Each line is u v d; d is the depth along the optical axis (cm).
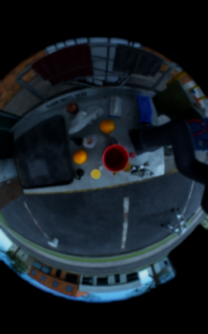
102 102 32.5
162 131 16.4
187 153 10.7
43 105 27.3
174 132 12.1
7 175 31.8
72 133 35.7
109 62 28.6
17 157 39.0
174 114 50.6
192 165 10.0
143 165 38.9
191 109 22.5
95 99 32.1
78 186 42.1
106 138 36.7
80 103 32.8
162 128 16.2
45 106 28.8
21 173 41.4
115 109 28.6
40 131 35.5
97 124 35.3
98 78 61.7
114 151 37.2
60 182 41.3
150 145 26.6
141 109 28.0
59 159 38.8
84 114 28.3
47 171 40.1
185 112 34.5
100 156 38.6
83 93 28.1
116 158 37.8
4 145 35.8
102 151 38.0
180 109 37.0
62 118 32.7
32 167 39.9
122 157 34.0
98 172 39.9
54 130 35.6
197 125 22.0
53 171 40.2
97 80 66.6
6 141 37.7
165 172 119.0
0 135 28.5
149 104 23.0
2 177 26.7
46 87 86.3
